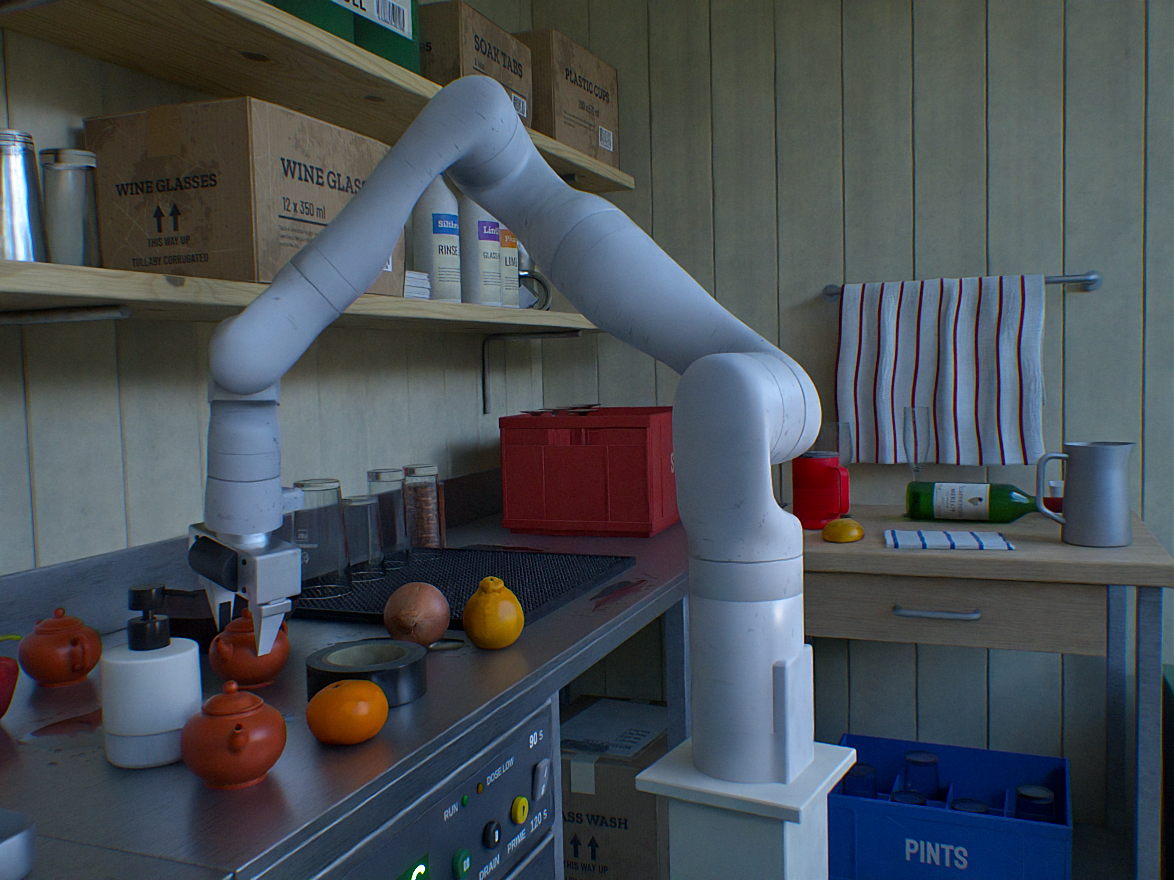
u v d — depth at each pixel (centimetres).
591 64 220.4
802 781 82.6
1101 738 220.0
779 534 81.5
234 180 121.4
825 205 233.1
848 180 230.9
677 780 83.5
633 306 91.2
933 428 219.8
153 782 84.1
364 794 82.4
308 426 174.1
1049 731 223.6
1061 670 225.5
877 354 221.6
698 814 84.1
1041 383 214.1
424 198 182.3
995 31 218.0
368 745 91.1
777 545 81.6
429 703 102.2
